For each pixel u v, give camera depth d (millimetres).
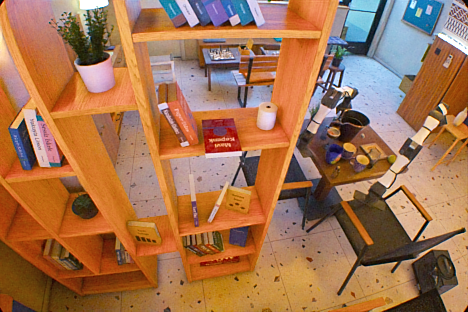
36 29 513
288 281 1767
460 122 2381
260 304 1645
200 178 2434
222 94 3606
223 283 1738
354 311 1064
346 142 1789
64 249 1253
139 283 1634
